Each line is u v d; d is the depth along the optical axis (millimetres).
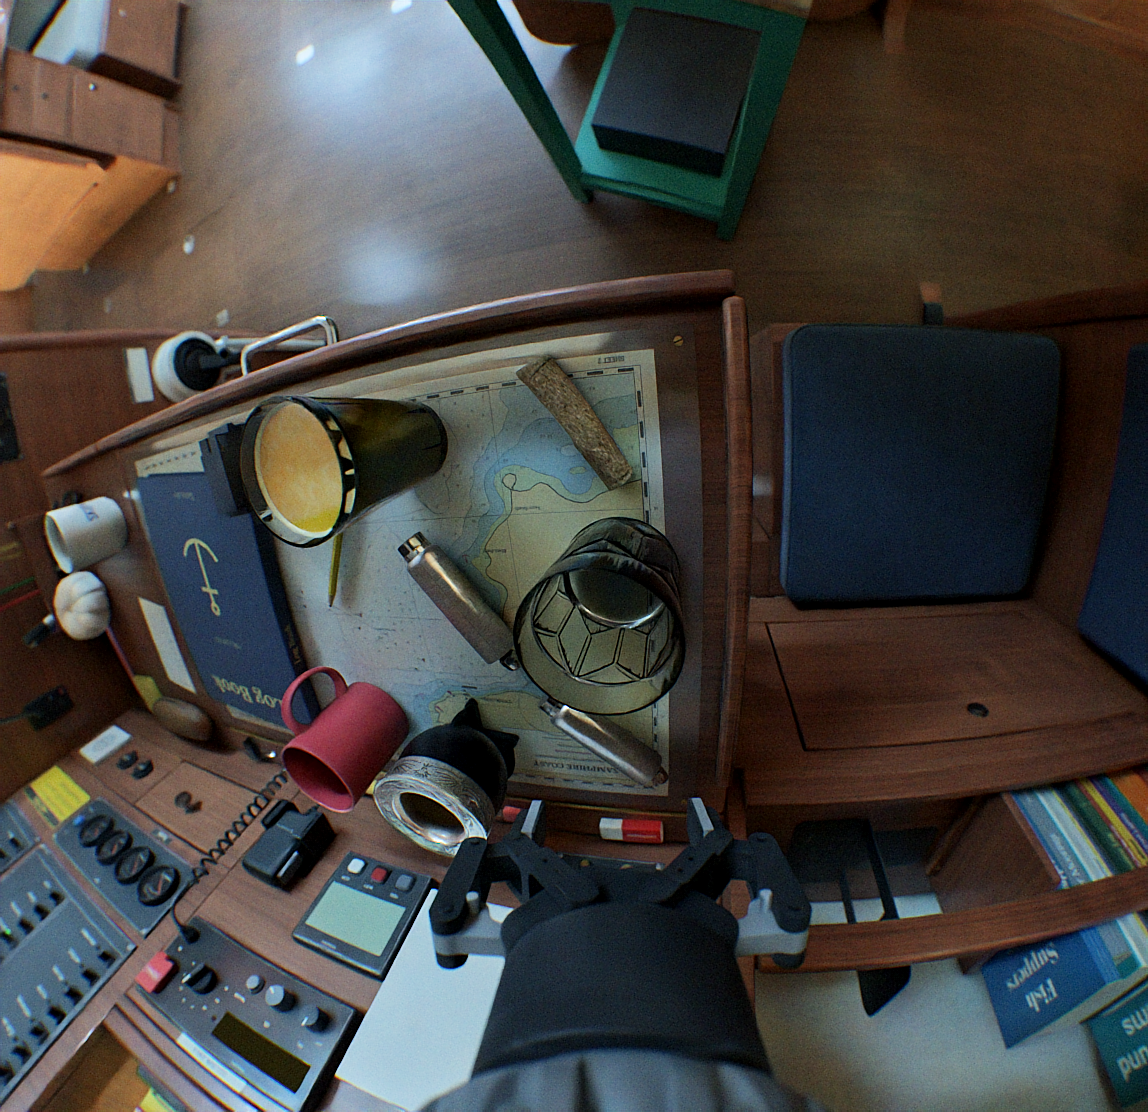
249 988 222
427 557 297
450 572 304
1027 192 602
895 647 507
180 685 533
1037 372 423
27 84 406
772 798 338
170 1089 135
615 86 583
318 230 1025
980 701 379
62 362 495
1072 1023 149
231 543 355
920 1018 268
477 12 295
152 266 1180
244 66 839
